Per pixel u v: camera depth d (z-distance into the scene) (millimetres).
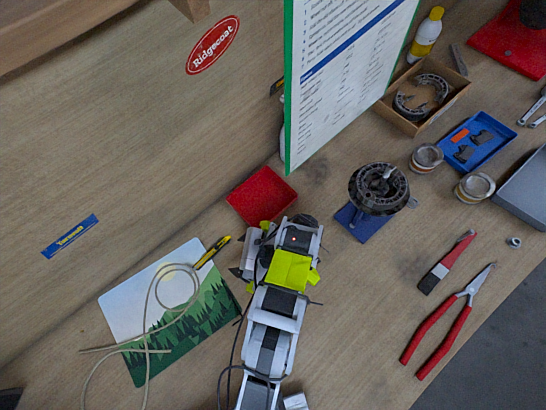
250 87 716
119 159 606
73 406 778
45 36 207
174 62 547
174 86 578
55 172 541
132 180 664
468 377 1562
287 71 357
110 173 614
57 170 540
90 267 770
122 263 846
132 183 670
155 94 563
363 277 848
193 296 842
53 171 537
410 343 779
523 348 1599
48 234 620
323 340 798
